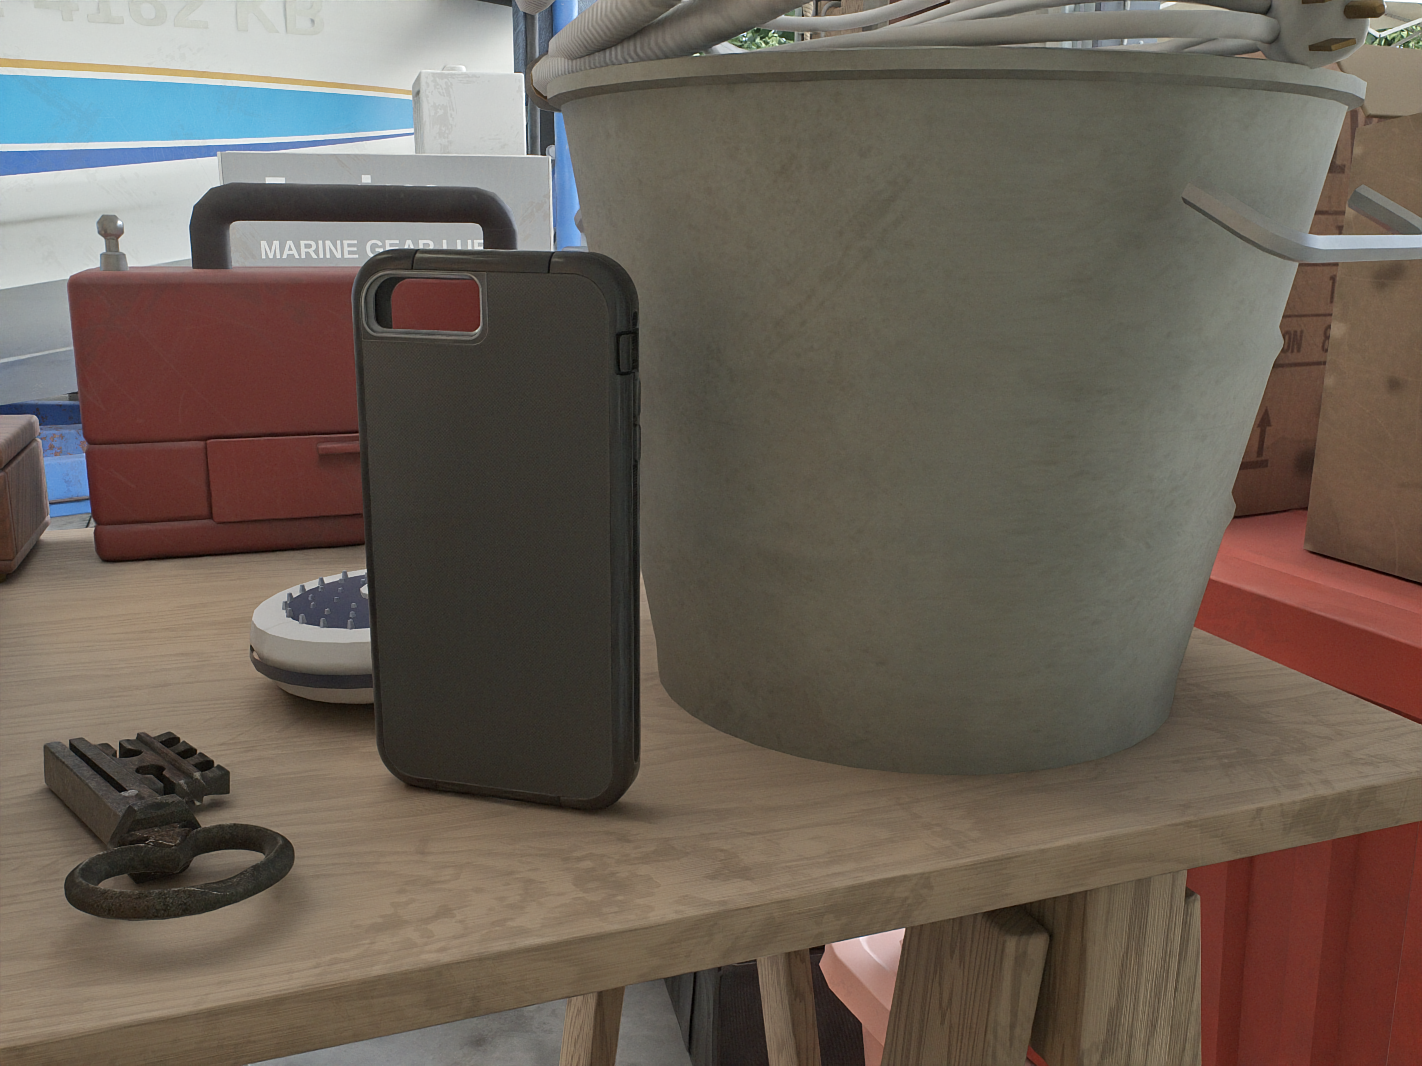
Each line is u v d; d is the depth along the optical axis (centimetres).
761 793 40.4
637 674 38.4
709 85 36.1
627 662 37.4
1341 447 68.9
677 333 40.3
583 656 37.5
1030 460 37.8
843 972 104.8
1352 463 68.4
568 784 38.6
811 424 38.4
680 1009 150.8
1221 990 73.2
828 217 35.8
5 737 43.9
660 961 33.5
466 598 38.0
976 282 35.7
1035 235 35.2
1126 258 35.9
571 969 32.6
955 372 36.6
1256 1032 72.6
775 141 35.6
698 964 34.0
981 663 40.4
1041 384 36.8
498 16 245.4
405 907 33.6
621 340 35.1
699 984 142.5
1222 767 42.8
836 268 36.3
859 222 35.6
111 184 207.2
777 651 42.1
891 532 39.0
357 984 30.6
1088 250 35.5
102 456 63.7
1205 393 39.2
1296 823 40.9
